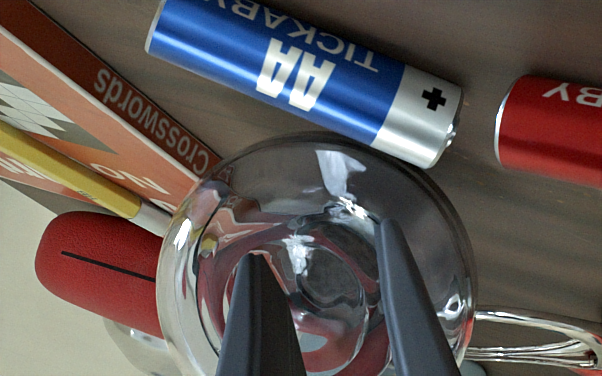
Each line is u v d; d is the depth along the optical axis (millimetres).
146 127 279
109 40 246
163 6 184
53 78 256
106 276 423
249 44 185
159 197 345
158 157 293
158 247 418
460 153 230
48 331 694
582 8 153
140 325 422
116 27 236
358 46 191
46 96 275
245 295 153
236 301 153
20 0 237
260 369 145
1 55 253
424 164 192
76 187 339
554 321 300
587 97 169
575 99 169
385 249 151
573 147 168
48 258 439
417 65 194
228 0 187
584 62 169
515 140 172
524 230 266
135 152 297
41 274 443
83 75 257
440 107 188
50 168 332
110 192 346
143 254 418
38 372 687
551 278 300
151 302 412
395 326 143
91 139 302
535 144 171
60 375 681
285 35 186
